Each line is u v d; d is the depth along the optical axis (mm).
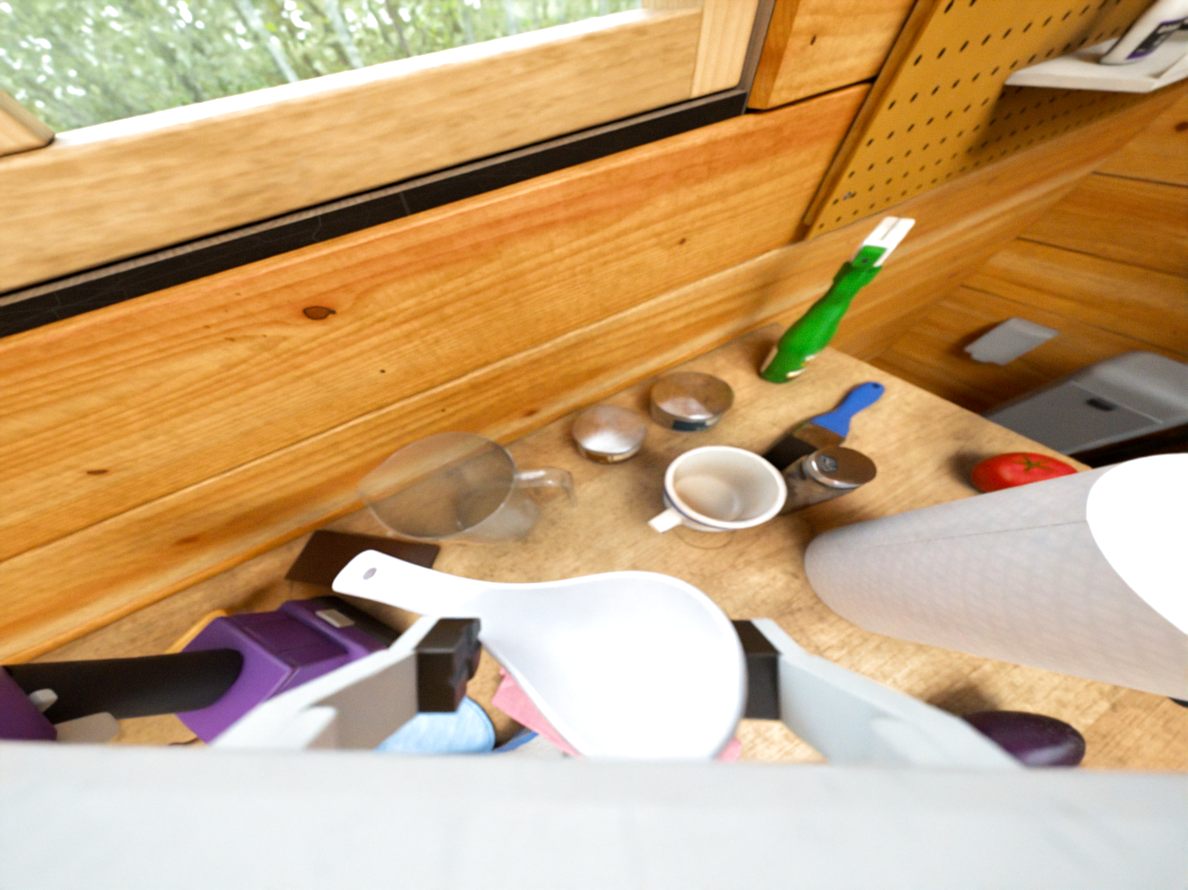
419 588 104
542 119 202
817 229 351
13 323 164
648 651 85
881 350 1197
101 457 221
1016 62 285
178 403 215
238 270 184
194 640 240
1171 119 595
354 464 349
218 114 148
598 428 387
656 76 212
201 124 147
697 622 78
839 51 230
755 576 330
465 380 323
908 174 346
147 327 176
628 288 323
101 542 278
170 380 202
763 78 230
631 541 362
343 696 60
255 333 203
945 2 211
